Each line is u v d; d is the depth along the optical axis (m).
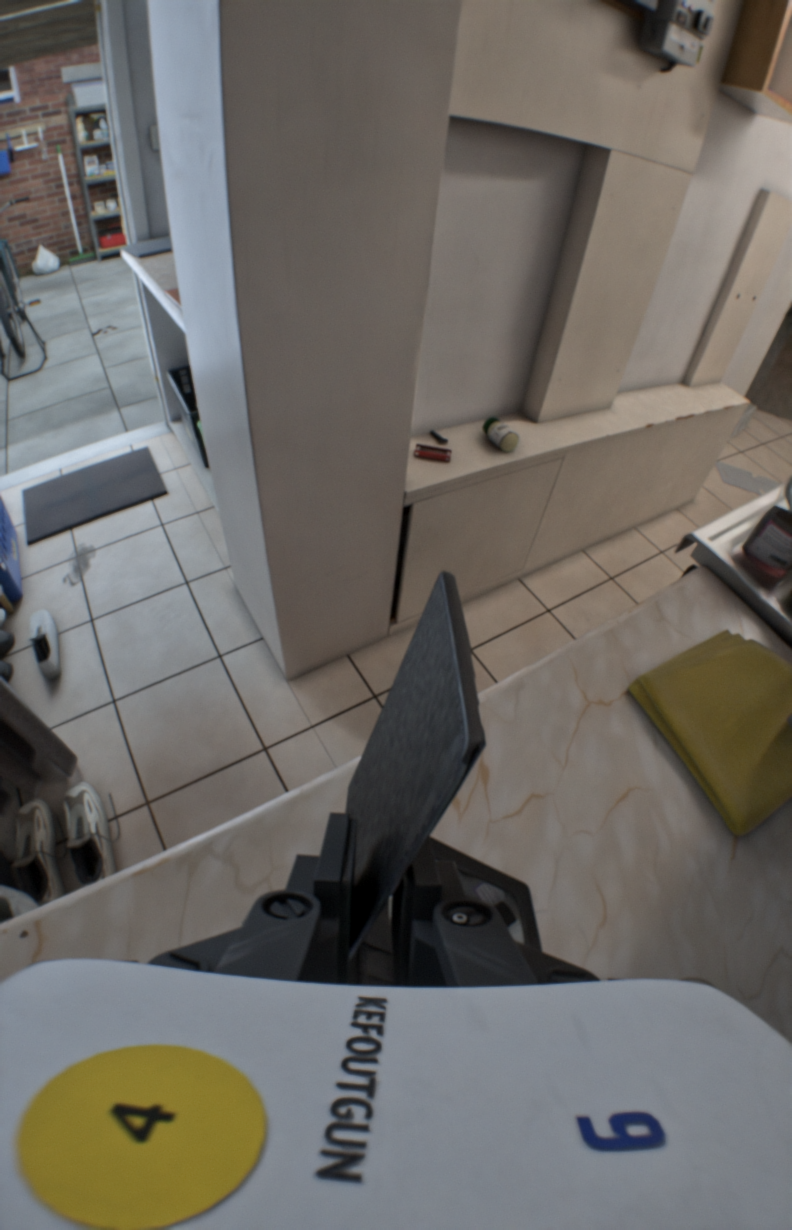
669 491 1.960
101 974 0.050
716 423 1.742
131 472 1.997
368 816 0.143
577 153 0.847
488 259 0.981
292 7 0.363
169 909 0.308
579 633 1.652
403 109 0.519
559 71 0.626
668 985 0.054
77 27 1.999
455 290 1.008
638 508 1.908
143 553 1.727
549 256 1.044
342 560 1.198
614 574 1.841
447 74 0.498
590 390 1.394
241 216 0.547
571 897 0.333
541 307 1.158
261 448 0.853
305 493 0.985
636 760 0.403
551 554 1.777
